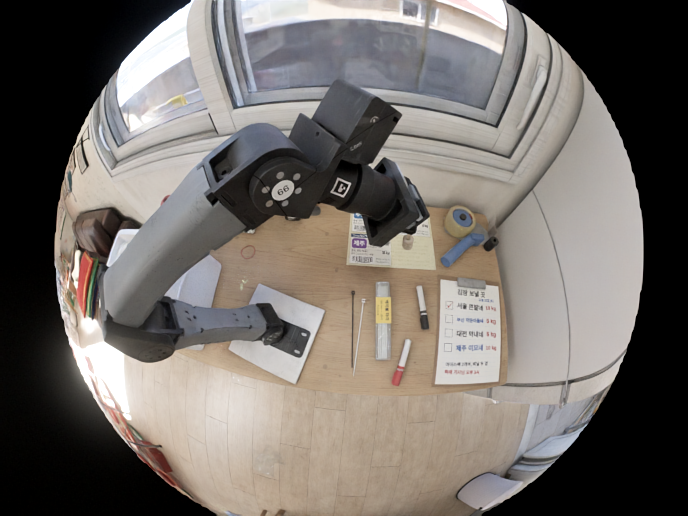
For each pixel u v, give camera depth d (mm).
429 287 596
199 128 554
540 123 358
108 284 113
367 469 834
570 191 363
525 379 455
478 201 693
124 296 115
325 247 652
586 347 243
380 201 238
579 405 671
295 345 499
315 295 585
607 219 219
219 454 797
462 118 453
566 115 282
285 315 549
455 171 593
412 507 607
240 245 654
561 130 337
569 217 377
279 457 855
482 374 473
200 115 508
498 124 438
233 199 137
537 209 522
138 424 669
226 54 347
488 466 717
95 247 811
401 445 910
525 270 576
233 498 543
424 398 1044
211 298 557
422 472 795
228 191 129
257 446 879
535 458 459
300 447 903
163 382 986
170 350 189
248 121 507
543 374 382
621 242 159
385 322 536
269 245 655
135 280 118
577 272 341
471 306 564
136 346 137
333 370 496
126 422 560
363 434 953
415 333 538
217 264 590
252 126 143
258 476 754
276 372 480
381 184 233
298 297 582
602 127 123
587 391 152
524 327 535
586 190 295
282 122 515
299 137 176
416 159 565
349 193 216
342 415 1009
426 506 590
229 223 148
